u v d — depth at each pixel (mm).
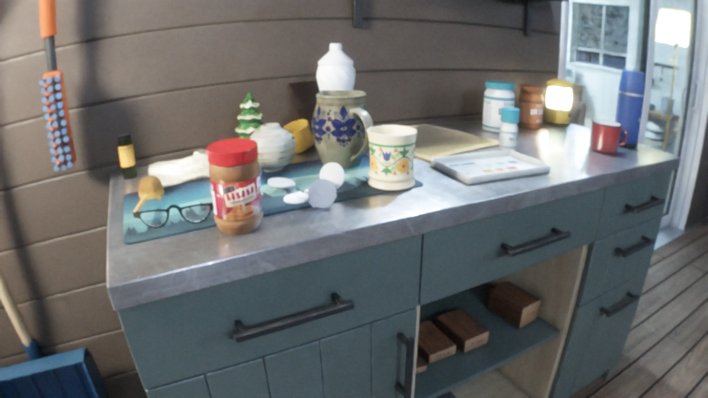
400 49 1258
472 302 1386
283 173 918
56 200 933
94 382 997
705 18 2275
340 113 878
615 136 1118
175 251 606
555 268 1216
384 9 1182
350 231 675
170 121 1020
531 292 1319
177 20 929
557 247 1010
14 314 895
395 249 761
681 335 1810
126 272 550
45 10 696
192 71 999
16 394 968
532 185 869
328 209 745
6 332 955
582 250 1118
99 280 1063
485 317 1312
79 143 918
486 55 1418
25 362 924
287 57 1107
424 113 1386
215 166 604
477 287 1466
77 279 1028
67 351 1073
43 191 907
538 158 1060
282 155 895
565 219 986
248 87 1088
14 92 784
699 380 1527
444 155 1038
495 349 1177
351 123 888
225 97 1068
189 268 568
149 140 1010
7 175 841
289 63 1116
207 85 1035
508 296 1284
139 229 669
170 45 946
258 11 1019
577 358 1313
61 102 776
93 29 834
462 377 1082
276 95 1134
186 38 959
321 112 889
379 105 1297
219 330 649
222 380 685
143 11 879
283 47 1090
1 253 891
